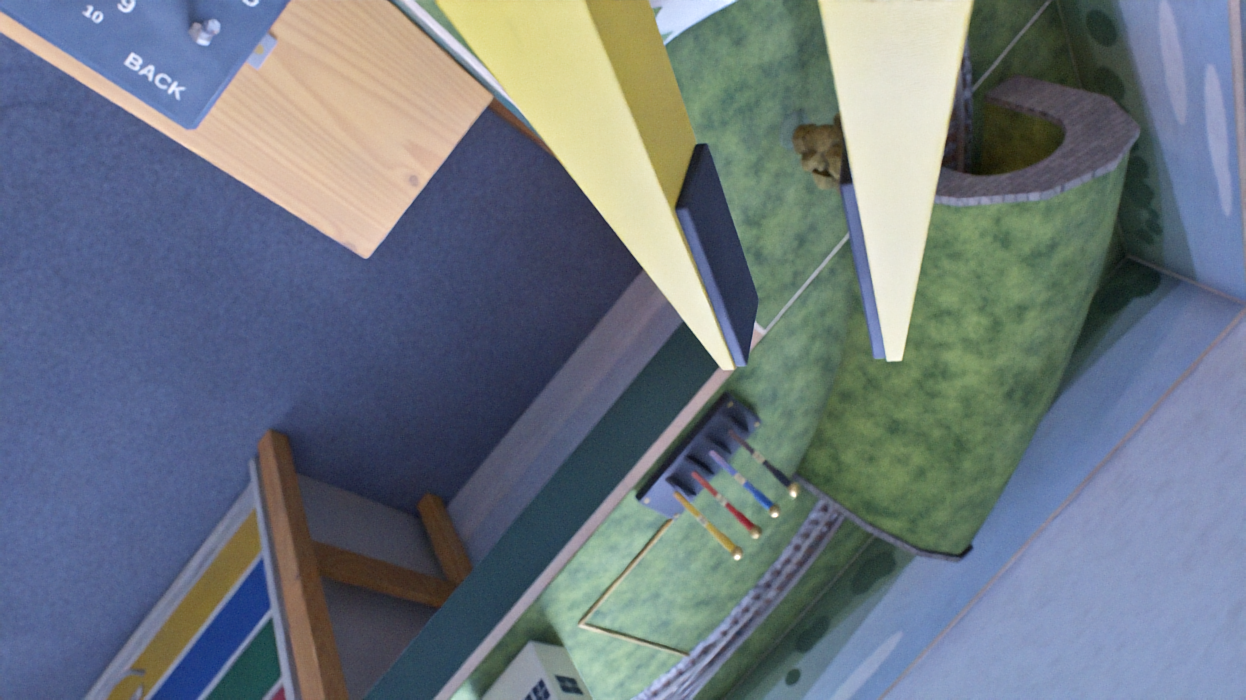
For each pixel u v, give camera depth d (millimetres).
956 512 845
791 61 614
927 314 750
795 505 961
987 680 962
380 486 1687
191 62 440
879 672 1021
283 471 1390
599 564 828
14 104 1042
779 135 646
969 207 652
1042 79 775
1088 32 730
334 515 1531
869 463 859
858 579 1095
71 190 1125
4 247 1121
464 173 1413
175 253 1240
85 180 1128
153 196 1182
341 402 1533
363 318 1463
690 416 784
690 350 825
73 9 402
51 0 396
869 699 1014
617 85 84
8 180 1082
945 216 671
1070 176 619
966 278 703
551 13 79
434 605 1431
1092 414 993
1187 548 890
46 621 1460
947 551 875
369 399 1561
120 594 1508
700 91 587
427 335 1551
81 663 1545
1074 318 728
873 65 75
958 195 648
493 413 1737
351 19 513
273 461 1405
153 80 435
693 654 1024
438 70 558
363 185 574
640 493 794
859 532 1082
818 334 809
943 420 798
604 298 1723
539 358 1720
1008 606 983
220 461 1468
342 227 583
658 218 98
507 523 1670
